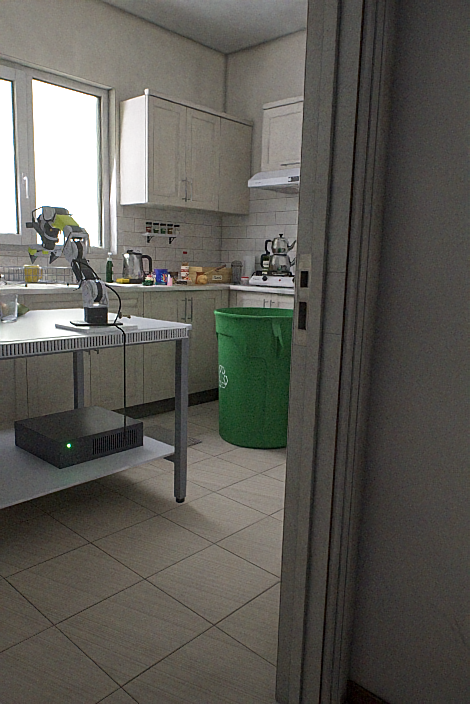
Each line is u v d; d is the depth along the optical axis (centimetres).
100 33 362.5
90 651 148.1
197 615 164.4
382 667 127.1
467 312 105.3
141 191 373.2
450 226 105.8
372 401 121.6
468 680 113.0
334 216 107.4
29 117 343.6
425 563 116.9
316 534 118.7
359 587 129.2
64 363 311.6
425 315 111.1
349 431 114.1
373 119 104.1
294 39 400.8
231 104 448.8
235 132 423.1
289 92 408.6
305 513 118.7
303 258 113.4
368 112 102.9
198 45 424.9
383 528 123.0
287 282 375.1
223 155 417.0
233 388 311.9
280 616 128.7
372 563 126.0
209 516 228.5
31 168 349.0
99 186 391.8
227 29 398.0
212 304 394.2
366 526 126.1
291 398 119.6
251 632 157.5
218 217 466.3
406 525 119.0
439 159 106.0
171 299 364.4
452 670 115.2
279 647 130.0
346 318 108.8
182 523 221.7
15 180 344.3
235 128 422.5
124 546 202.6
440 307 108.9
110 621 160.6
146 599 171.5
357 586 129.5
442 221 106.8
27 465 217.8
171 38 405.2
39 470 213.1
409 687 122.7
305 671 125.1
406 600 120.9
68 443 216.0
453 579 112.9
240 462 291.4
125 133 378.6
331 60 102.9
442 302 108.5
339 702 127.9
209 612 165.9
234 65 442.3
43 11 332.7
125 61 379.2
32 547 200.1
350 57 101.5
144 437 256.4
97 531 213.2
